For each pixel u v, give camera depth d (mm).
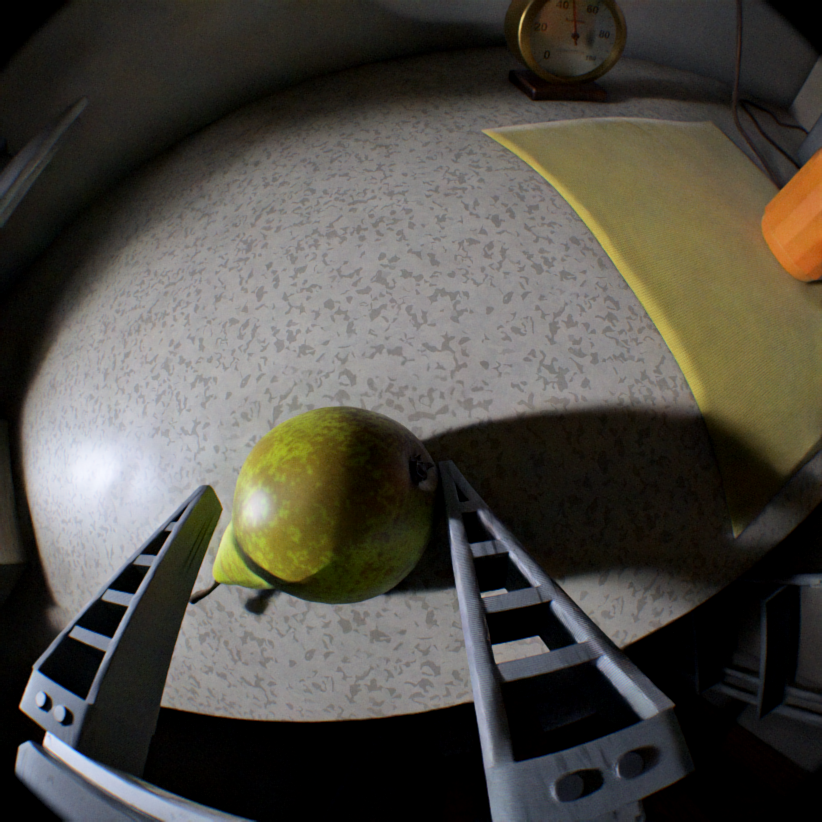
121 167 208
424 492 81
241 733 531
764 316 125
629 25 161
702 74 199
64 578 130
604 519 116
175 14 96
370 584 76
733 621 675
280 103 205
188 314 157
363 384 137
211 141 203
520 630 58
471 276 144
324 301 148
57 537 137
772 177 143
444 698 106
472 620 51
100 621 51
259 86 203
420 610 116
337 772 725
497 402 131
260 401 140
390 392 135
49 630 122
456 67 196
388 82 196
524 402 130
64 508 141
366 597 81
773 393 115
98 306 172
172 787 263
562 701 783
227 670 114
